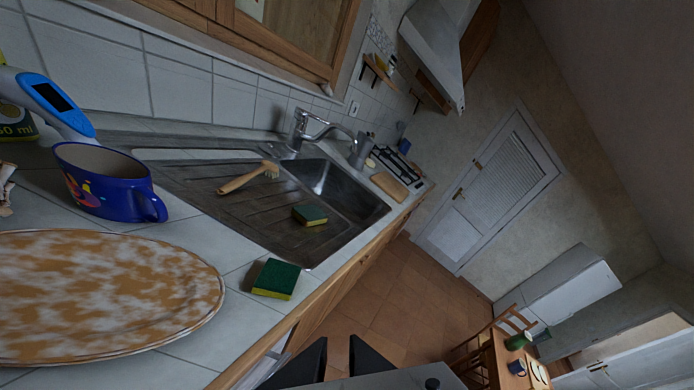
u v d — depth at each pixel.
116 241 0.322
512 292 3.366
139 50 0.434
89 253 0.301
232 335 0.371
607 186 2.364
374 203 1.131
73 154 0.312
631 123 1.578
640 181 2.018
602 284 2.516
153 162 0.456
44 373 0.237
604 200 2.460
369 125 1.470
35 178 0.321
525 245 2.911
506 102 1.983
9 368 0.226
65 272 0.280
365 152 1.116
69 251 0.288
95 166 0.337
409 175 1.819
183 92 0.532
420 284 2.480
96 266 0.301
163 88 0.498
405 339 1.785
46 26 0.341
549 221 2.670
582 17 1.286
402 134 2.200
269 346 0.404
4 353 0.215
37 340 0.233
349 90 1.064
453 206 2.650
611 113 1.678
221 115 0.639
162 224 0.397
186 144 0.531
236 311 0.396
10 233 0.260
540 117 2.032
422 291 2.419
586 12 1.242
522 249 2.954
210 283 0.371
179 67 0.499
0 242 0.253
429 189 2.087
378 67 1.040
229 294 0.404
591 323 3.221
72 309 0.266
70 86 0.392
